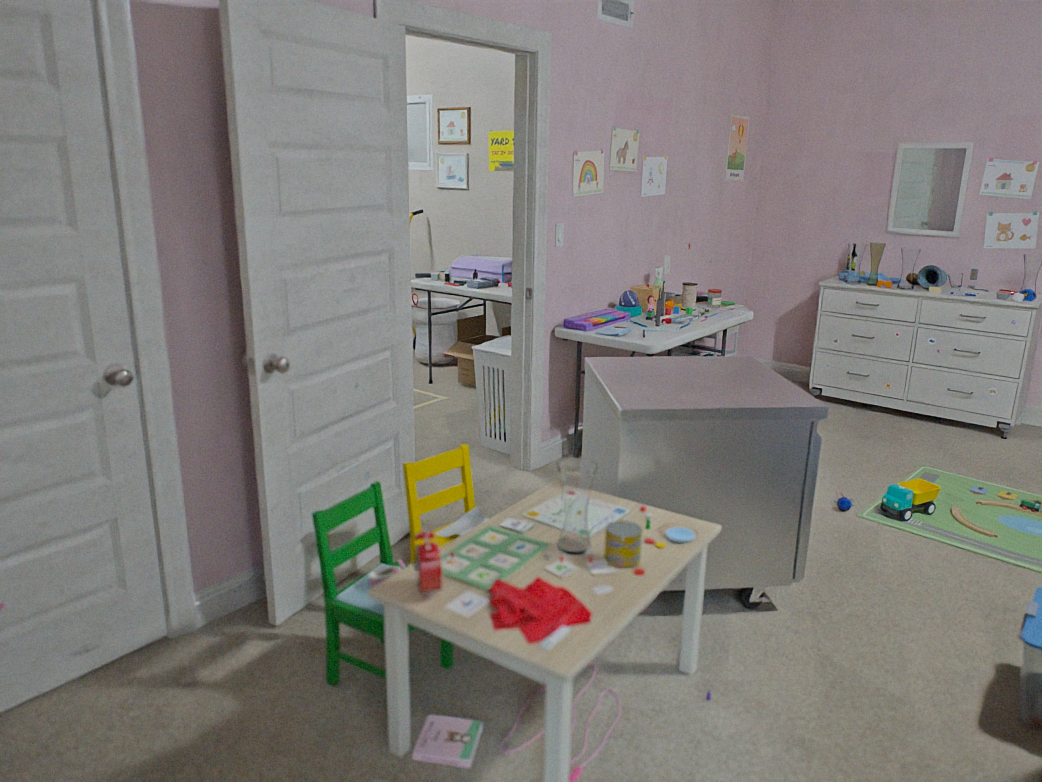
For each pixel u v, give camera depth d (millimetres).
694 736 2236
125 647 2529
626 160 4319
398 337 3125
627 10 4064
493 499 3774
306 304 2627
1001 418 4707
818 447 2681
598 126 4056
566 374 4241
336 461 2879
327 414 2801
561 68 3734
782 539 2763
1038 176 4719
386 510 3215
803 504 2740
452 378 5834
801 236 5665
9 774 2056
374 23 2738
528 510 2491
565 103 3807
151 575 2555
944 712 2349
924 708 2365
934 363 4875
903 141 5132
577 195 4018
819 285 5656
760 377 2982
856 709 2357
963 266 5064
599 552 2231
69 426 2272
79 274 2216
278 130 2406
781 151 5630
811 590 3013
